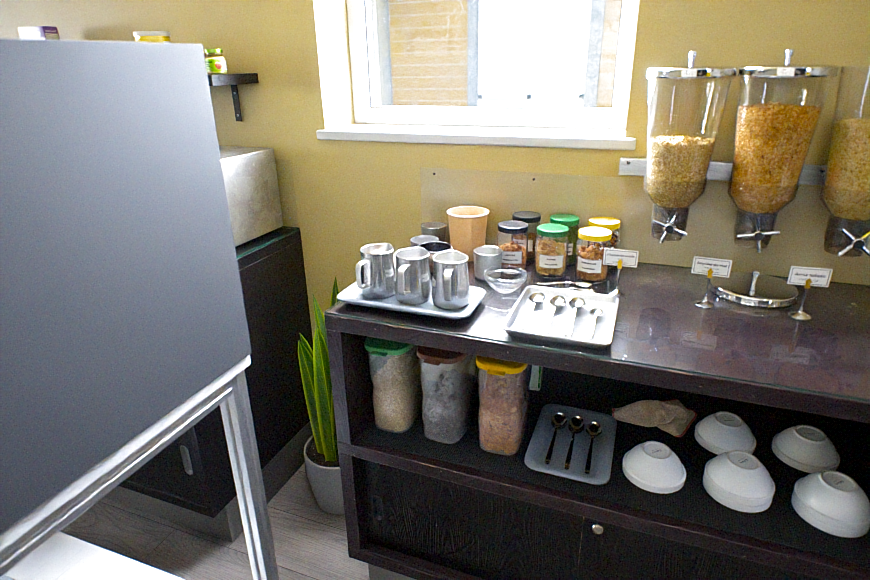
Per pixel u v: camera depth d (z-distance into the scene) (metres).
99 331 0.757
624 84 1.544
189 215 0.884
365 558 1.498
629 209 1.480
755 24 1.238
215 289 0.959
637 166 1.412
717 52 1.283
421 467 1.303
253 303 1.715
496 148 1.554
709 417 1.350
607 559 1.212
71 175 0.694
